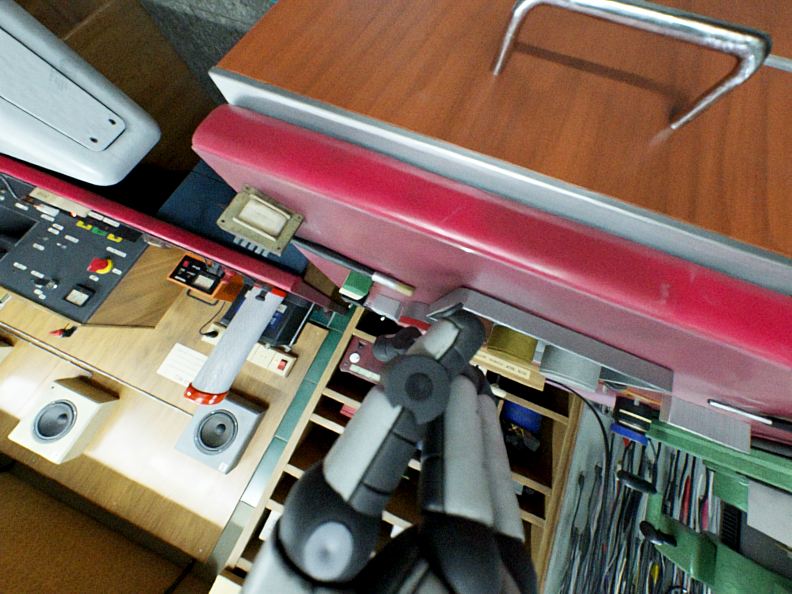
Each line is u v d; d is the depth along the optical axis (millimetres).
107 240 804
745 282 109
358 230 151
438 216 114
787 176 114
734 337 103
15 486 911
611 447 663
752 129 122
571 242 111
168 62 1041
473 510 68
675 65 134
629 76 131
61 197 599
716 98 106
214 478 941
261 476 962
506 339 216
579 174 112
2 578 691
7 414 990
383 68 129
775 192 111
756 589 263
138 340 1079
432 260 149
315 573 59
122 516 904
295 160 121
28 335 1077
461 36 137
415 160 127
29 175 580
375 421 76
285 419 1020
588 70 131
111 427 983
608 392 396
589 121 121
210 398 604
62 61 148
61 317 728
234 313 766
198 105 1213
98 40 847
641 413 354
